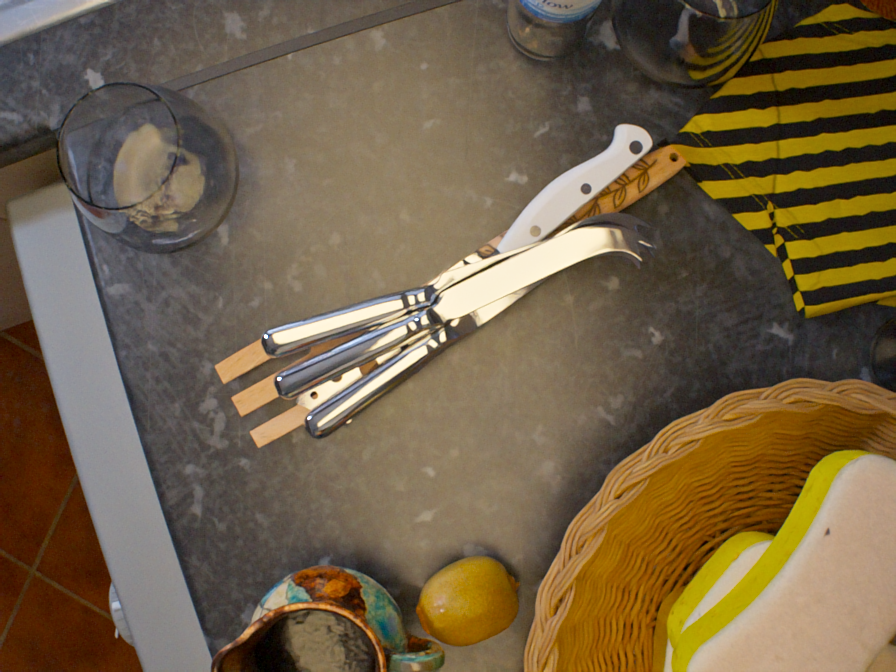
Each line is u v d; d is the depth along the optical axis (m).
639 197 0.597
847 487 0.457
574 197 0.577
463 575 0.564
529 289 0.579
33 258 0.670
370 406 0.603
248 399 0.590
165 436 0.602
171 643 0.662
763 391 0.513
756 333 0.605
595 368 0.604
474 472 0.602
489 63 0.610
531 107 0.609
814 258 0.599
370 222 0.607
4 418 1.508
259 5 0.611
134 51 0.610
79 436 0.666
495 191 0.607
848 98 0.601
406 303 0.576
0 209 0.804
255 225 0.606
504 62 0.610
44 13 0.606
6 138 0.608
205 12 0.611
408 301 0.576
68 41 0.610
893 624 0.455
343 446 0.602
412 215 0.607
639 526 0.550
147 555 0.664
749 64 0.600
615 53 0.611
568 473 0.602
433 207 0.607
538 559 0.600
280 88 0.609
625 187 0.593
